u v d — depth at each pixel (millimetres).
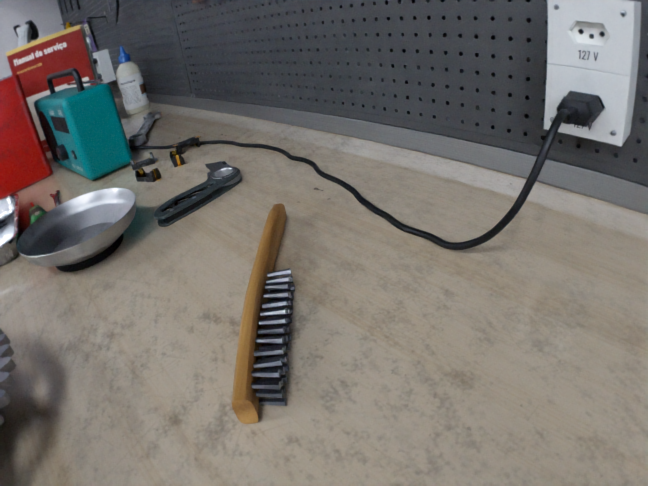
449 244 339
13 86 628
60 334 317
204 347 288
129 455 214
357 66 544
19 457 211
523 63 373
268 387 224
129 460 211
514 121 412
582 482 163
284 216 413
